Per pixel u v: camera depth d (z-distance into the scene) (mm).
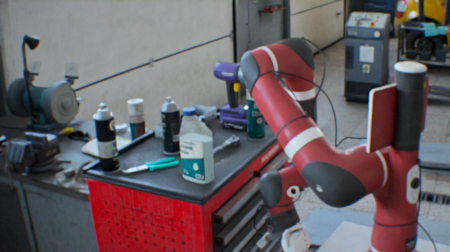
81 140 2334
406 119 1230
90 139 2290
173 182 1590
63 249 2039
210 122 2132
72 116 2508
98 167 1712
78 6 3367
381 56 5404
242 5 5792
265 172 1833
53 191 1916
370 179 1258
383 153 1307
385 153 1311
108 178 1614
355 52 5526
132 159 1775
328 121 5149
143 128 2086
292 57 1441
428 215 3252
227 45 5457
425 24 5396
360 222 3126
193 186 1560
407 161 1263
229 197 1653
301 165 1273
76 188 1849
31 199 2034
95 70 3632
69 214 1939
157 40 4287
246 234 1735
